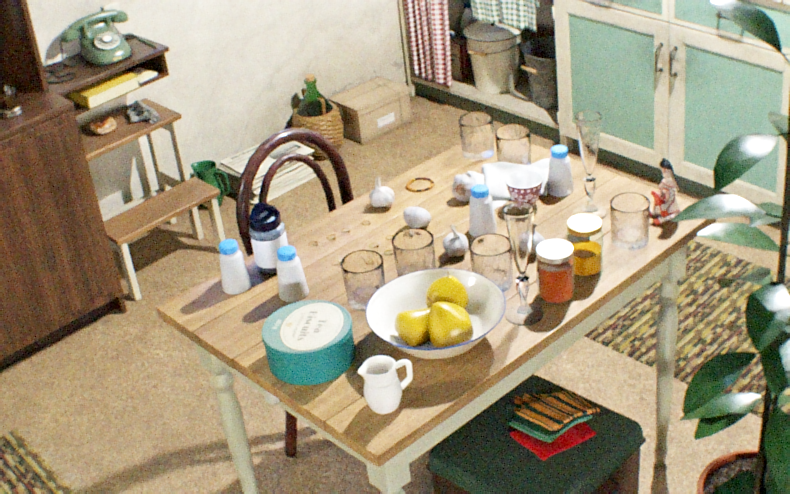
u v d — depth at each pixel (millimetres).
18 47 3371
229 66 4217
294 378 2053
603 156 4217
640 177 4092
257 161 2582
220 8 4094
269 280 2373
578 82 4073
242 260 2325
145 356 3468
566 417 2353
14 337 3390
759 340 1876
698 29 3543
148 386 3335
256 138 4430
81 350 3530
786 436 2105
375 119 4539
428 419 1942
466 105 4699
